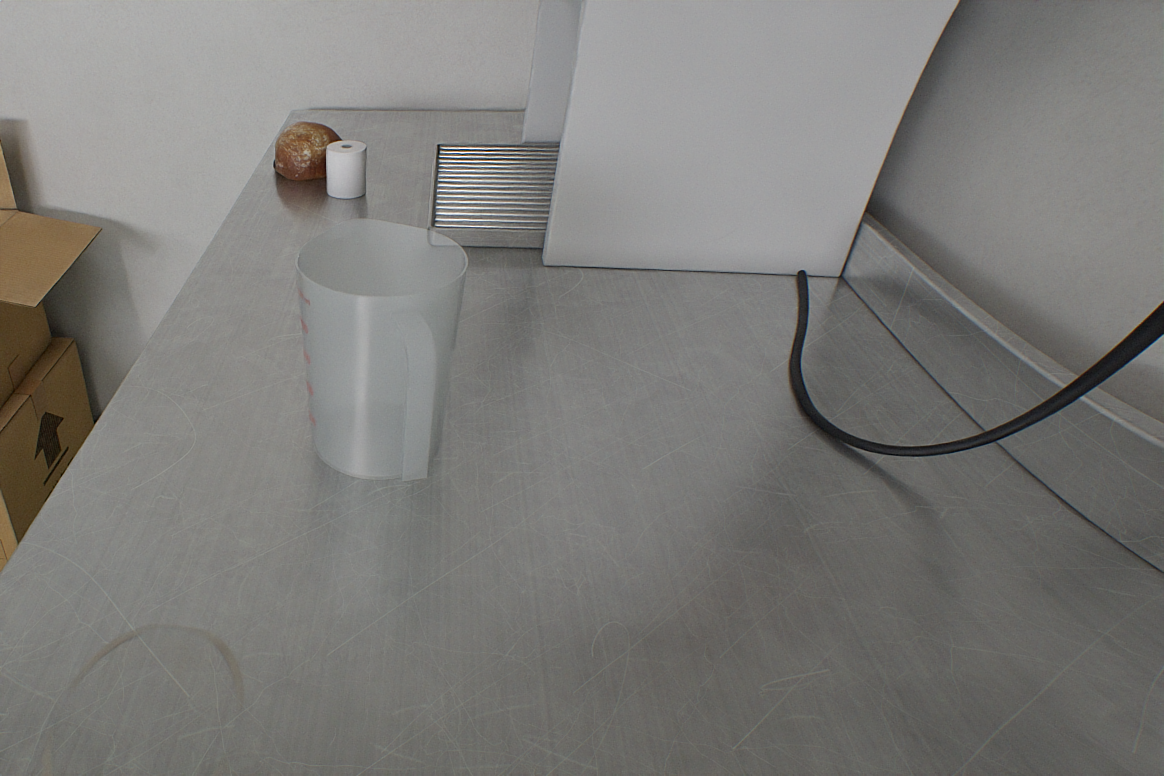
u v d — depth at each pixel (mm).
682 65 696
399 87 1348
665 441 575
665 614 447
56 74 1429
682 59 693
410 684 414
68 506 534
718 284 773
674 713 396
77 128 1479
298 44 1336
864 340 681
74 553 498
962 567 470
